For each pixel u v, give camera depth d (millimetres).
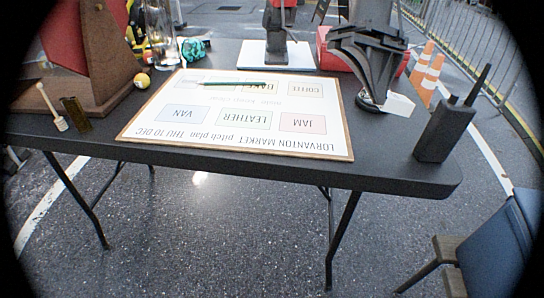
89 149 441
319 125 466
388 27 283
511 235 408
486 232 485
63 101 390
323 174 398
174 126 452
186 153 410
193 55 668
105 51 465
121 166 1030
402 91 595
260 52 716
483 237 492
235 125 458
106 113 483
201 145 416
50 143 447
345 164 400
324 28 684
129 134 433
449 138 366
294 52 723
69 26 383
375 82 337
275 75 616
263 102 520
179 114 480
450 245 603
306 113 494
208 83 564
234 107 503
